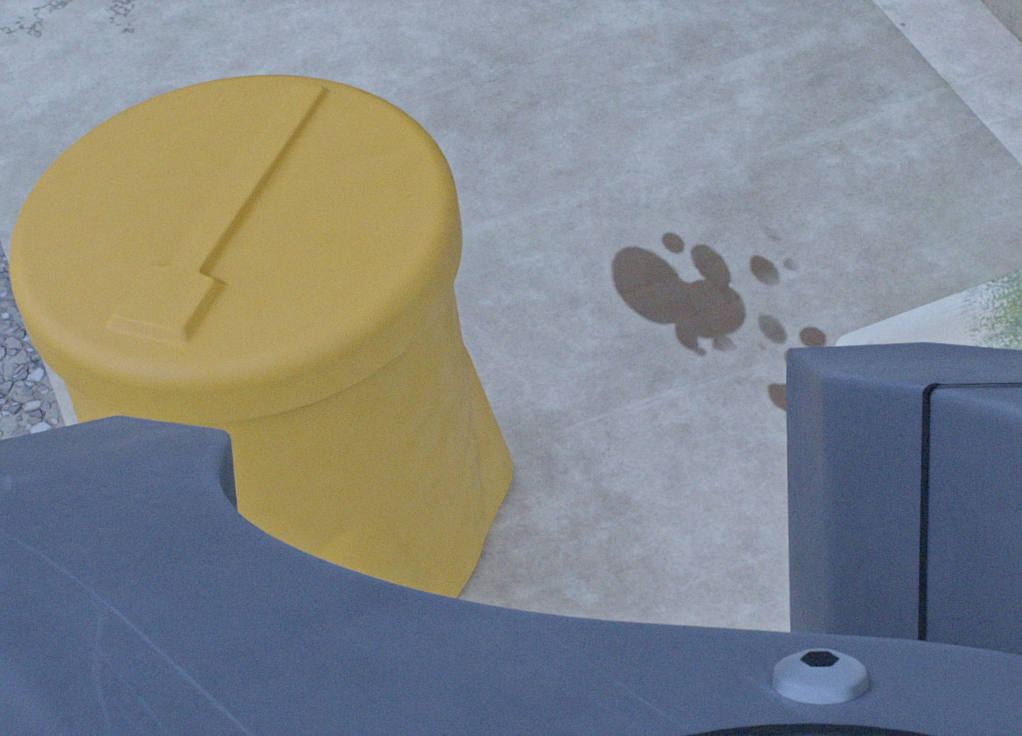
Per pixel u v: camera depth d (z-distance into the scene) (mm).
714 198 2277
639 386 2101
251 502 1725
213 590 104
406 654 96
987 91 2351
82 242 1717
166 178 1761
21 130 2464
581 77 2436
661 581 1935
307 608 101
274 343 1619
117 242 1713
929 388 136
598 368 2123
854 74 2393
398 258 1670
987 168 2268
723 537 1963
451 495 1854
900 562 142
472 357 2150
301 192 1734
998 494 130
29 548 113
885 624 145
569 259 2234
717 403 2076
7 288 2284
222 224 1703
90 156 1789
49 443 152
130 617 101
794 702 89
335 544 1773
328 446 1700
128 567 108
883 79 2383
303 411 1665
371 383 1686
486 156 2359
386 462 1750
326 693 92
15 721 91
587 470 2034
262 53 2521
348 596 102
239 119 1805
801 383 163
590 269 2221
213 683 94
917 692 90
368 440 1720
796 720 88
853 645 94
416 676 93
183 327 1627
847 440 146
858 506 146
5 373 2197
